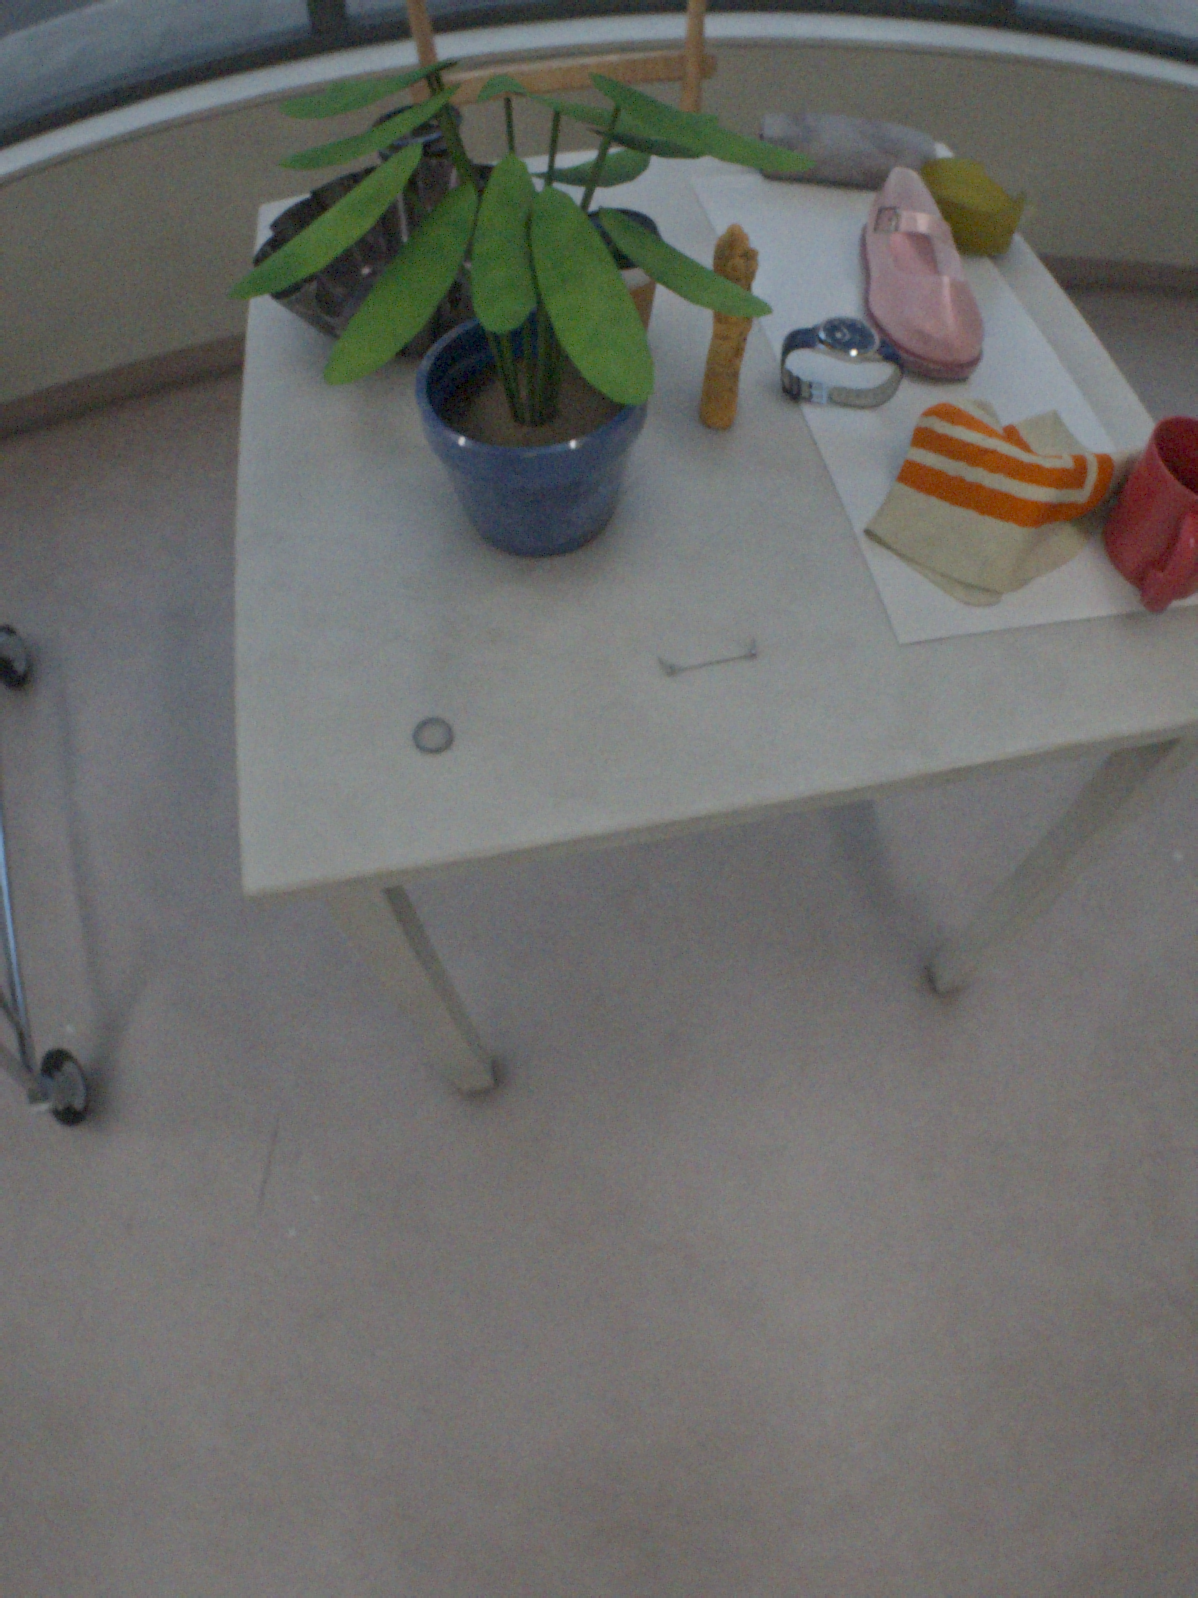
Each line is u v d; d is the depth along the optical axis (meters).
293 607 0.622
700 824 0.573
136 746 1.420
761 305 0.445
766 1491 1.007
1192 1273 1.099
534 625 0.615
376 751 0.579
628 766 0.575
